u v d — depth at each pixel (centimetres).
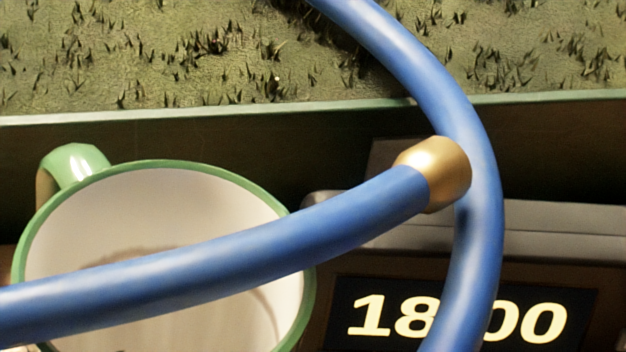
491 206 42.4
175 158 49.2
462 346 39.1
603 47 54.3
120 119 47.6
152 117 47.9
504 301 44.2
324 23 53.4
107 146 48.2
